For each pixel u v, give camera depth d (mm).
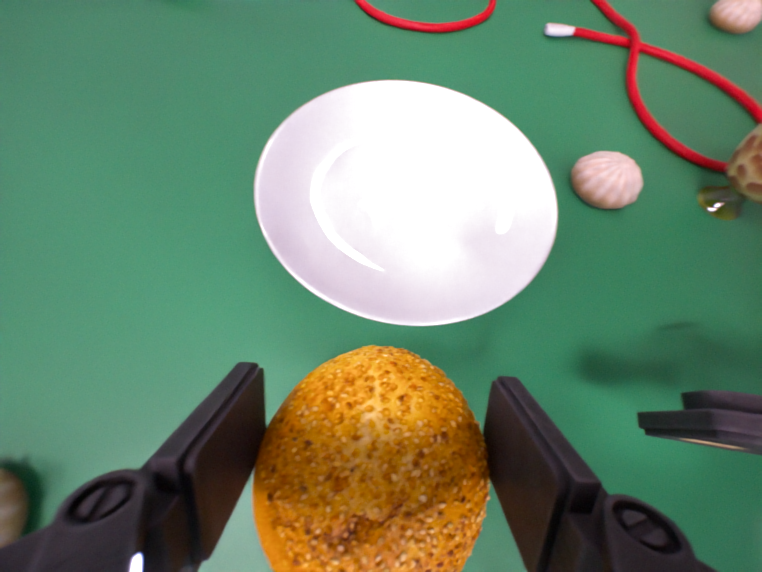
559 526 61
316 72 268
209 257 194
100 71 253
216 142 231
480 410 168
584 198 225
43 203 202
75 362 165
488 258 194
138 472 56
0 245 188
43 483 144
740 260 218
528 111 265
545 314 193
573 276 204
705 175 248
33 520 138
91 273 185
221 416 70
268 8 300
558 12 330
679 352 188
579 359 183
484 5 326
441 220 207
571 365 181
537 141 251
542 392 174
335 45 284
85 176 212
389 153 227
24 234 192
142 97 244
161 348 171
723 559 148
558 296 198
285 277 192
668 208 232
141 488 53
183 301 182
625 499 57
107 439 152
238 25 287
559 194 231
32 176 209
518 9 327
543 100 272
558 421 169
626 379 180
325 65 272
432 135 236
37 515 139
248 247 198
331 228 199
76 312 176
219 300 183
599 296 200
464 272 190
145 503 53
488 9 310
